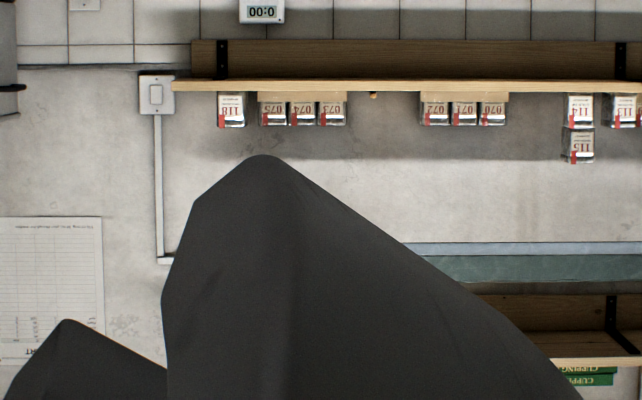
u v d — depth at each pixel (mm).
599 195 2588
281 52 2502
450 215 2585
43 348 178
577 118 2400
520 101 2550
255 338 117
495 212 2587
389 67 2514
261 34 2500
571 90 2379
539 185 2580
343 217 156
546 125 2560
